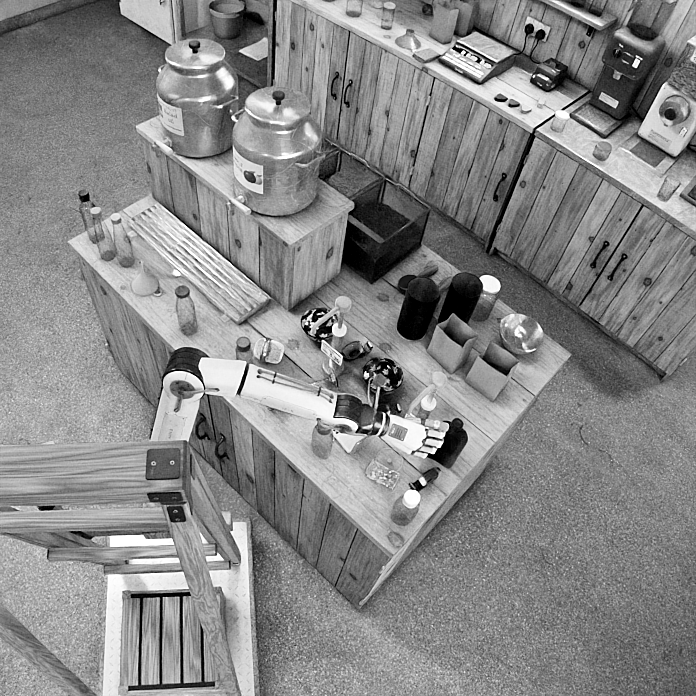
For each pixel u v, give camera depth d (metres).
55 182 3.447
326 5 3.231
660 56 2.673
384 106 3.329
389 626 2.283
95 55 4.281
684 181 2.678
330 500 1.634
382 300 2.032
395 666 2.198
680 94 2.529
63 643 2.090
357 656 2.205
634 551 2.561
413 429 1.430
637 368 3.152
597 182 2.690
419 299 1.928
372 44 3.108
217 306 1.927
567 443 2.841
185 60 1.640
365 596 2.067
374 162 3.666
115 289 1.932
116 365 2.796
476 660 2.239
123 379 2.759
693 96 2.463
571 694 2.193
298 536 2.162
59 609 2.157
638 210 2.623
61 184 3.442
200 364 1.341
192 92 1.668
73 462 0.741
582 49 2.926
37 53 4.239
